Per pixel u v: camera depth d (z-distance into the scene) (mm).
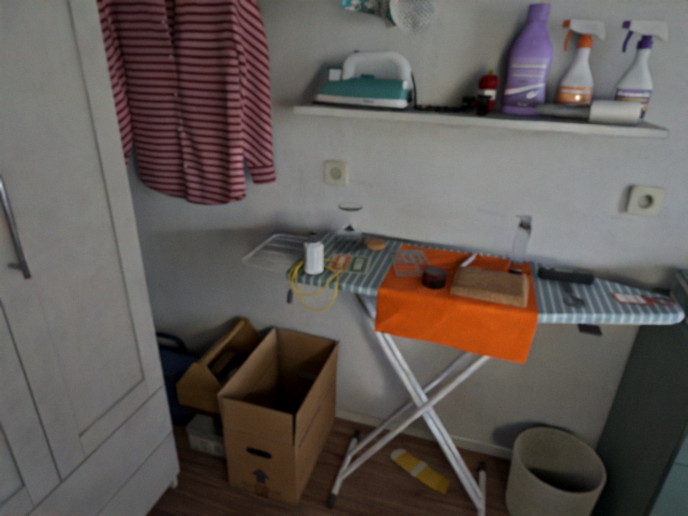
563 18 1135
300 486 1519
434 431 1426
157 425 1382
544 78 1124
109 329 1141
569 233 1337
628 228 1284
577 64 1096
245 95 1338
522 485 1409
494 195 1357
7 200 792
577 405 1554
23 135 854
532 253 1392
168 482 1486
